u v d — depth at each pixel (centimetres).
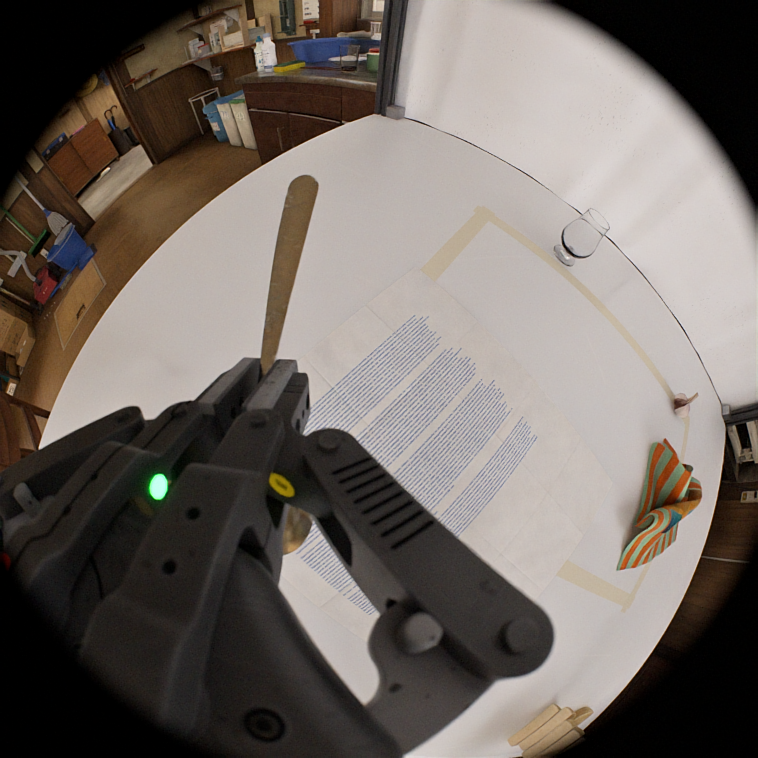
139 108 83.3
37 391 88.3
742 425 35.2
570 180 39.4
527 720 14.7
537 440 29.5
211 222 35.2
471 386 30.7
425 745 13.9
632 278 41.0
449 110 41.8
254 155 150.8
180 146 157.4
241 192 37.4
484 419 29.8
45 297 99.0
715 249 19.6
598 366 33.3
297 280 32.8
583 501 27.7
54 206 74.9
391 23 21.0
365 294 32.9
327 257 34.1
